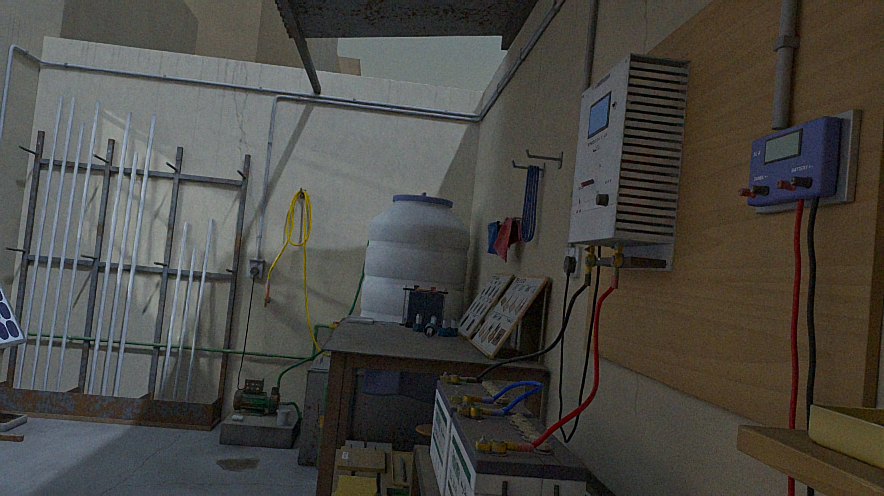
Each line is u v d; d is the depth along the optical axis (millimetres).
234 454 3579
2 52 3784
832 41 856
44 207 4107
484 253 3675
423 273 3649
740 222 1032
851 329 768
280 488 3130
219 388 4198
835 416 505
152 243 4221
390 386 3196
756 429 564
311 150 4330
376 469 2798
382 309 3675
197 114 4271
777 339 906
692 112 1239
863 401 740
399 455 3068
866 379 741
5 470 3001
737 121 1073
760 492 938
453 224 3754
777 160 885
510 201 3066
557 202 2220
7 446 3332
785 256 908
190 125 4265
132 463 3269
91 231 4189
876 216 749
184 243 4207
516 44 3352
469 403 1408
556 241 2181
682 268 1213
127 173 4220
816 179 802
